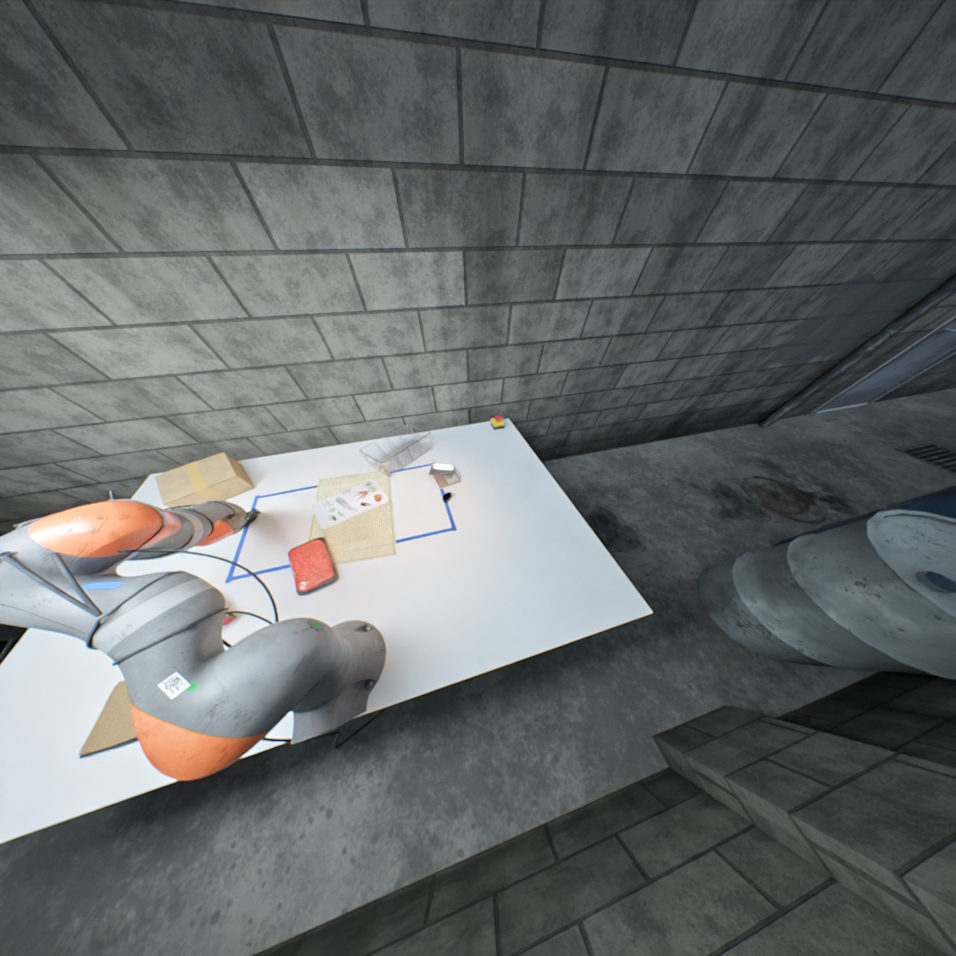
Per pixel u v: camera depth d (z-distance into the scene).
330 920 0.799
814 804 0.614
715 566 1.526
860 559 0.865
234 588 0.871
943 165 1.070
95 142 0.586
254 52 0.548
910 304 1.748
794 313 1.554
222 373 1.051
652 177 0.874
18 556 0.367
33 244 0.680
